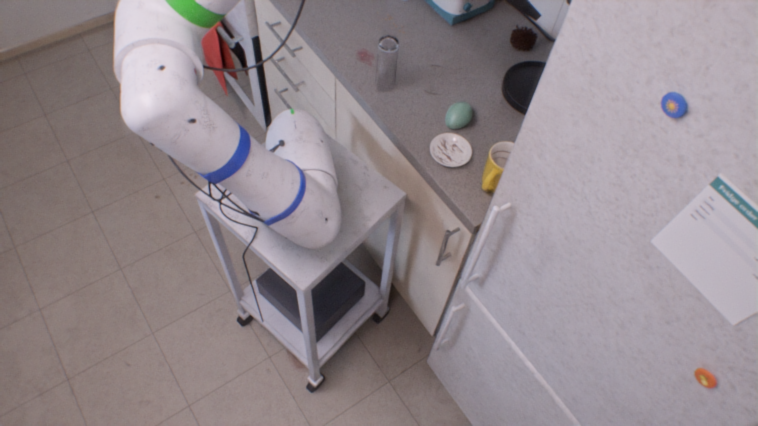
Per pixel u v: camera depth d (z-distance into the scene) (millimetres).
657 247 797
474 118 1428
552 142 886
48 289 2074
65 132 2463
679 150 695
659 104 689
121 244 2191
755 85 579
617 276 903
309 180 1046
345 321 1848
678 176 714
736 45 577
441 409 1930
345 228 1348
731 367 786
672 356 879
